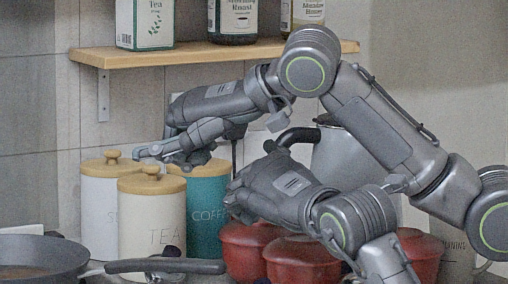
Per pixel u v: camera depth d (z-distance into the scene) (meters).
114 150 2.073
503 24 2.573
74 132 2.132
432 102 2.512
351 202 1.586
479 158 2.597
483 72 2.566
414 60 2.473
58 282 1.812
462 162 1.750
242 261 1.908
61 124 2.118
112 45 2.137
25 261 1.988
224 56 2.094
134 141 2.191
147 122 2.197
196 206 2.058
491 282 1.971
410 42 2.461
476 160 2.594
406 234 1.874
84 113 2.135
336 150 2.000
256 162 1.754
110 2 2.126
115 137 2.172
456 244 1.913
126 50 2.074
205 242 2.070
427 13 2.471
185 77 2.220
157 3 2.058
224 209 2.080
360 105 1.708
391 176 1.694
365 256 1.575
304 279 1.801
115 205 2.042
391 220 1.596
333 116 1.726
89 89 2.133
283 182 1.708
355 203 1.585
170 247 1.896
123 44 2.075
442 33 2.497
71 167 2.140
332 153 2.004
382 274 1.567
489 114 2.592
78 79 2.120
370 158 1.995
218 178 2.060
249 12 2.142
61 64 2.100
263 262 1.904
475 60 2.550
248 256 1.902
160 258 1.795
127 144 2.185
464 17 2.518
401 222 2.051
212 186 2.057
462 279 1.929
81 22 2.106
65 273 1.813
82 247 1.938
